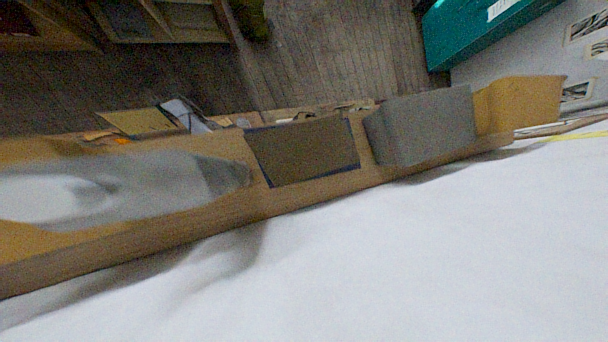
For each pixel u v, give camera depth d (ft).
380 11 5.787
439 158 1.330
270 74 5.013
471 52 5.884
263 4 3.781
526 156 1.056
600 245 0.302
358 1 5.473
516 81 0.901
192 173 0.343
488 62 5.948
